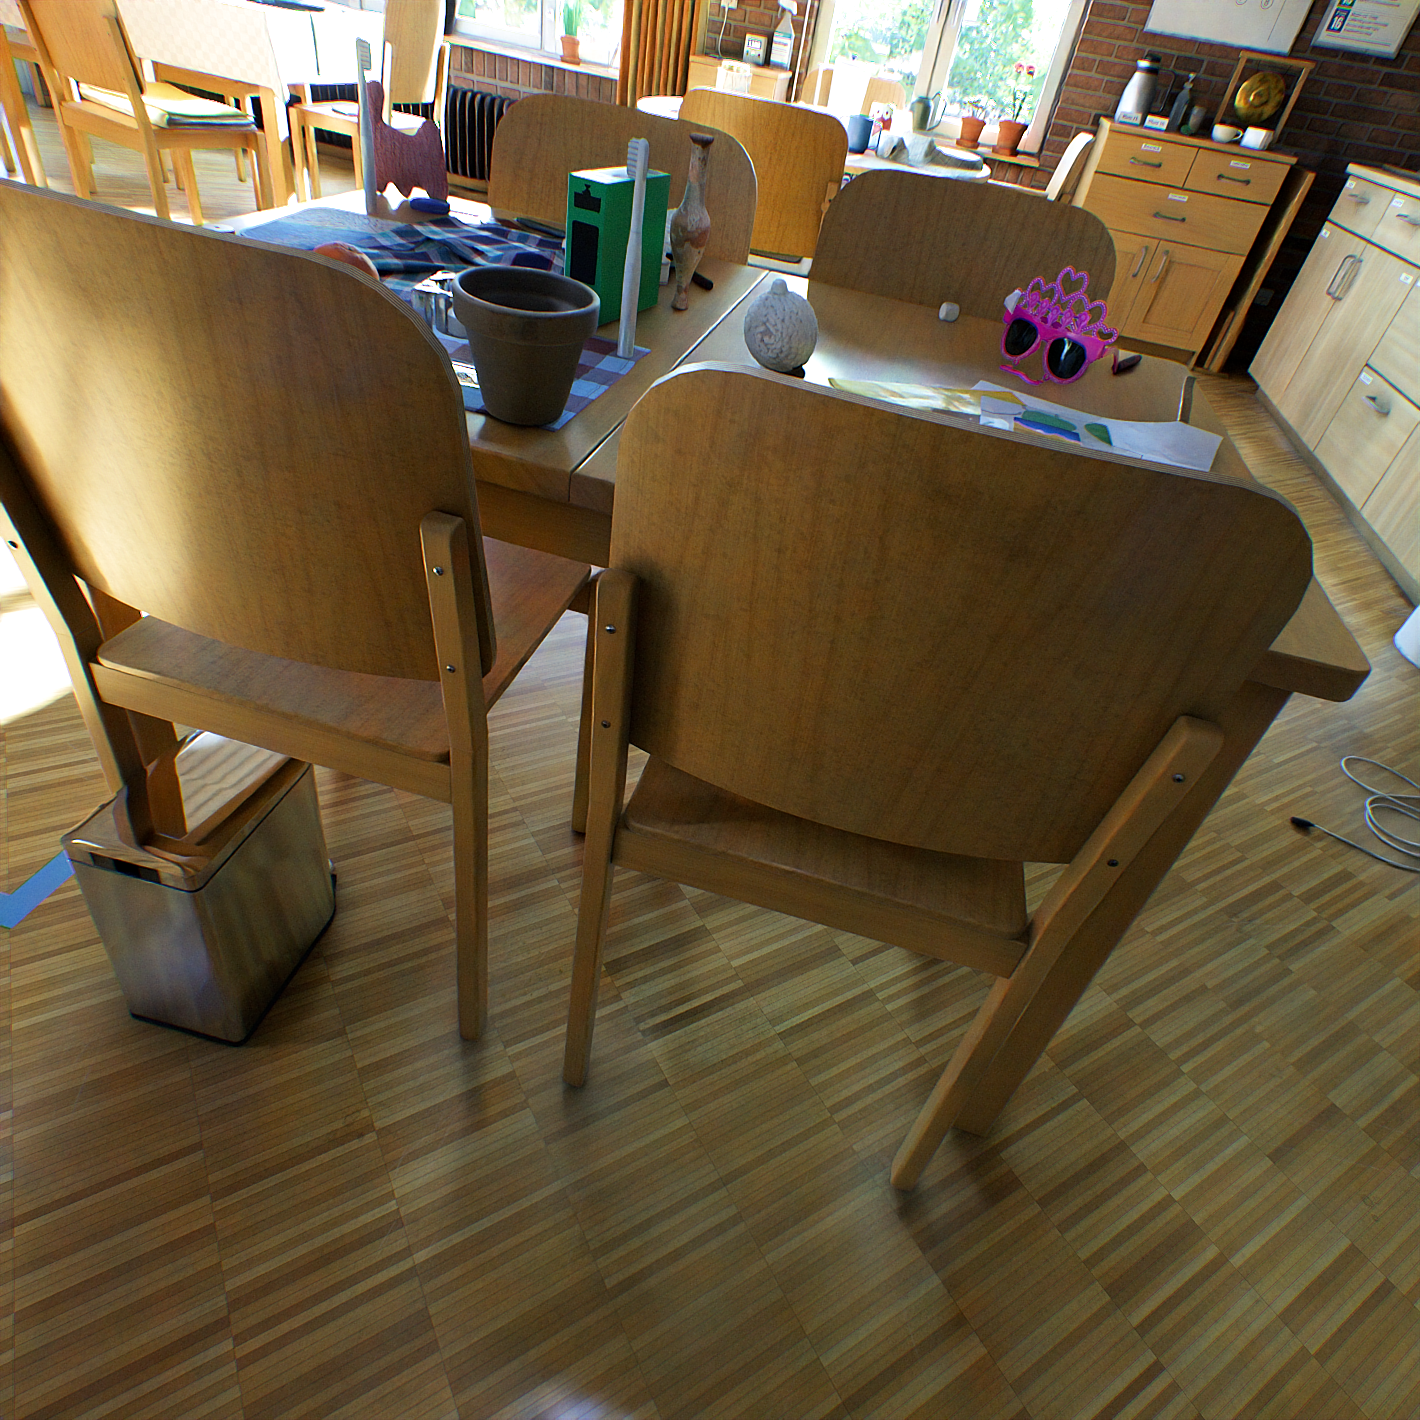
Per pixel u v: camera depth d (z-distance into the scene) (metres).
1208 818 1.662
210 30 3.097
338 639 0.759
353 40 3.458
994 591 0.537
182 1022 1.046
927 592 0.548
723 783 0.738
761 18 4.226
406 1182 0.969
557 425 0.757
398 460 0.629
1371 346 3.041
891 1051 1.181
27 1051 1.018
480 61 4.607
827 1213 1.010
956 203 1.308
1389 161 3.985
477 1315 0.886
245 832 0.942
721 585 0.601
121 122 2.697
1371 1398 0.956
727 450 0.532
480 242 1.174
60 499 0.744
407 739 0.838
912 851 0.825
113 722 0.927
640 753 1.561
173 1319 0.850
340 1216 0.935
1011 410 0.964
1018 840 0.707
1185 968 1.372
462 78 4.670
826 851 0.808
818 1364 0.898
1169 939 1.413
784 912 0.821
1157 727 0.609
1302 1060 1.272
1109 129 3.807
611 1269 0.934
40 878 1.191
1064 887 0.727
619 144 1.386
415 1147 0.998
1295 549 0.501
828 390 0.487
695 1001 1.194
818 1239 0.988
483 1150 1.006
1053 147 4.233
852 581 0.558
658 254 1.042
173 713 0.887
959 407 0.949
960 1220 1.027
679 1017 1.172
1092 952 0.885
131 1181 0.933
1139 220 3.964
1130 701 0.590
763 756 0.696
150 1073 1.018
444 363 0.581
